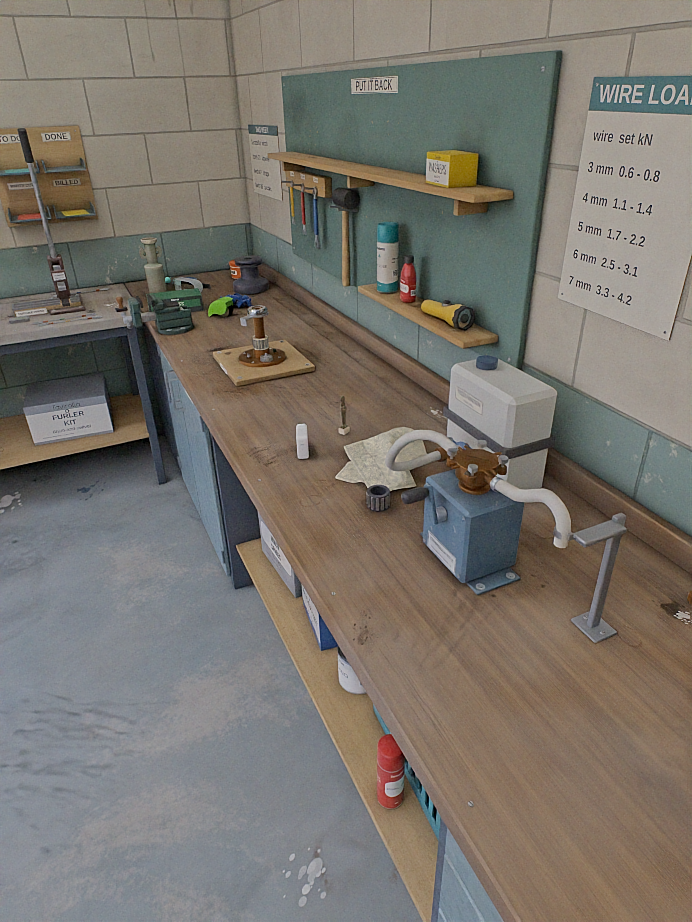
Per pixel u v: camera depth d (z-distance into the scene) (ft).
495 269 5.034
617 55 3.671
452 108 5.055
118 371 11.202
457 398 4.855
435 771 2.853
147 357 11.307
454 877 3.111
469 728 3.040
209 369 7.116
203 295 9.764
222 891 5.126
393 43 5.721
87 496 10.279
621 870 2.474
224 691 6.846
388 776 4.722
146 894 5.121
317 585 3.950
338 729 5.578
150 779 5.984
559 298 4.545
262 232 10.468
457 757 2.910
